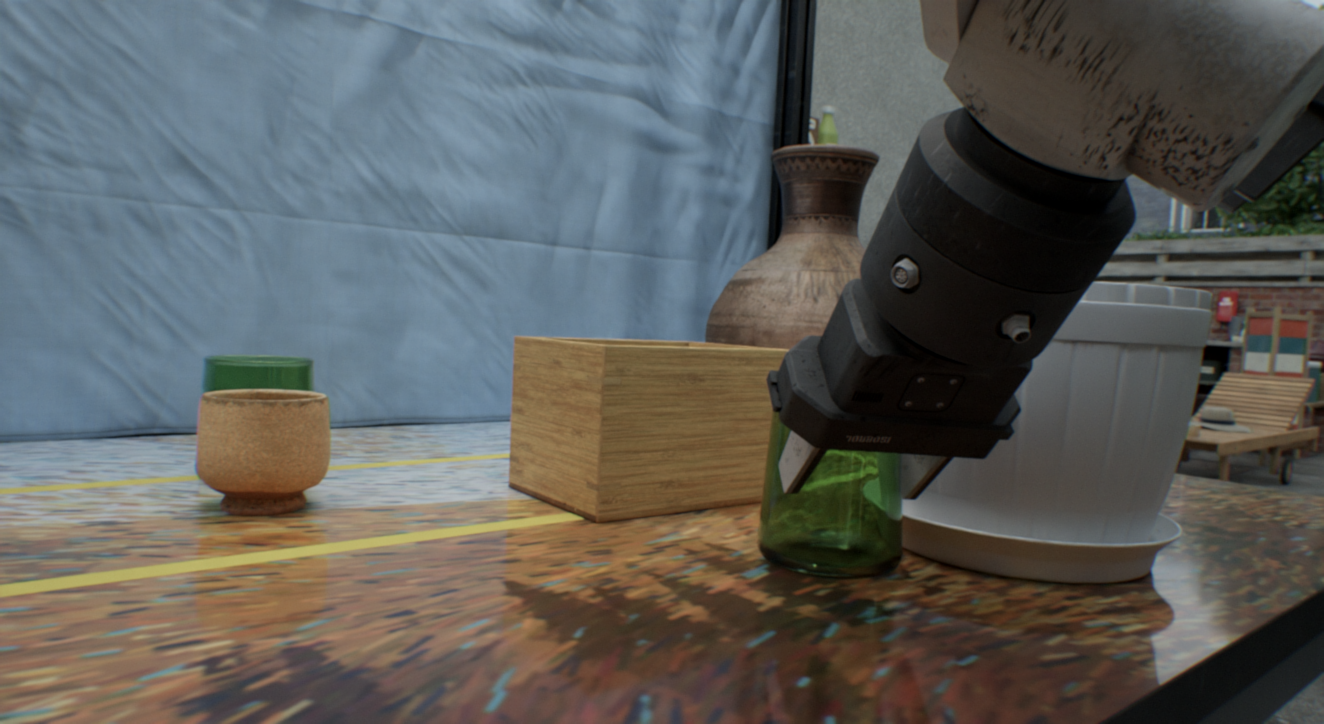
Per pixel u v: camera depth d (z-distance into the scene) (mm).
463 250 1010
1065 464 466
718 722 293
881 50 2745
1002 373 379
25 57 741
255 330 868
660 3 1171
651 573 460
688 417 604
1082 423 460
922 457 457
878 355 364
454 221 1003
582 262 1126
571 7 1080
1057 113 282
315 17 895
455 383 1017
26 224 749
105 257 787
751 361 637
